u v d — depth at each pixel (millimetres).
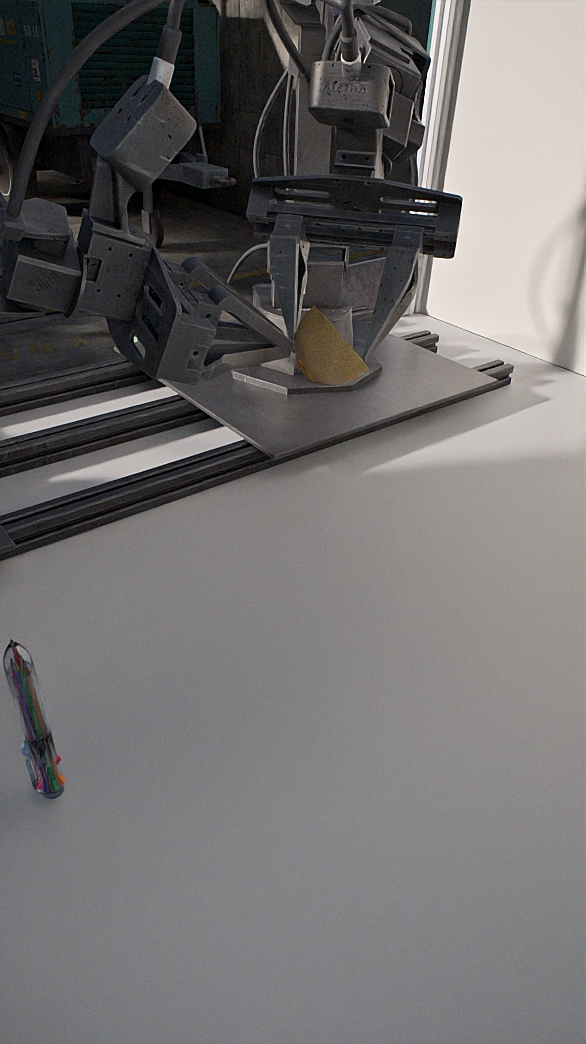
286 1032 369
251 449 812
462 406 1002
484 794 490
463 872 444
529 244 1114
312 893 429
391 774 500
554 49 992
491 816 476
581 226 1041
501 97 1075
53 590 645
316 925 414
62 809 467
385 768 504
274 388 928
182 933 407
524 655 602
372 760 509
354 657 592
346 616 633
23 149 349
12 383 929
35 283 399
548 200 1068
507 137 1087
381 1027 373
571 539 745
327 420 866
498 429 948
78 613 622
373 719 539
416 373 998
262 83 4863
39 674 562
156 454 855
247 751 511
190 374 399
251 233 5080
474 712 549
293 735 524
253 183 523
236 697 551
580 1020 379
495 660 596
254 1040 366
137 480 751
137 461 839
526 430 949
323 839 458
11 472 799
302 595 654
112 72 4411
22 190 358
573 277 1075
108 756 502
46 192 5949
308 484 813
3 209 363
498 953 405
